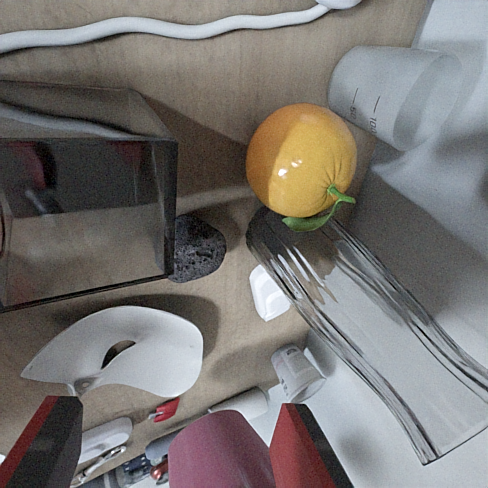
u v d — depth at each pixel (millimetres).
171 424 498
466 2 205
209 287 311
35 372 221
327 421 572
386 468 441
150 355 333
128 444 471
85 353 272
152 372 344
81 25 141
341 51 209
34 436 63
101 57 152
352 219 361
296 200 188
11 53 137
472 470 306
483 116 214
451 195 249
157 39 158
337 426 541
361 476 513
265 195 198
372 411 433
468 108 221
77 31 138
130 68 160
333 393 521
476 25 203
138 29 147
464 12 207
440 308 288
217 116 199
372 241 342
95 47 148
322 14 182
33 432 64
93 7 139
